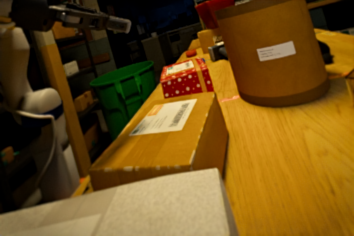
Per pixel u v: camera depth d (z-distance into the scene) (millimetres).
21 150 1537
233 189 276
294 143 326
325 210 219
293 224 215
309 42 441
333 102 402
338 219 208
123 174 245
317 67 441
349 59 577
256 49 447
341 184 241
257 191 263
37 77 1703
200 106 351
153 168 233
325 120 358
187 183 131
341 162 269
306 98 427
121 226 114
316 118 370
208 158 267
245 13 448
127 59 3964
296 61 428
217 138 323
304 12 450
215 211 107
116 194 139
